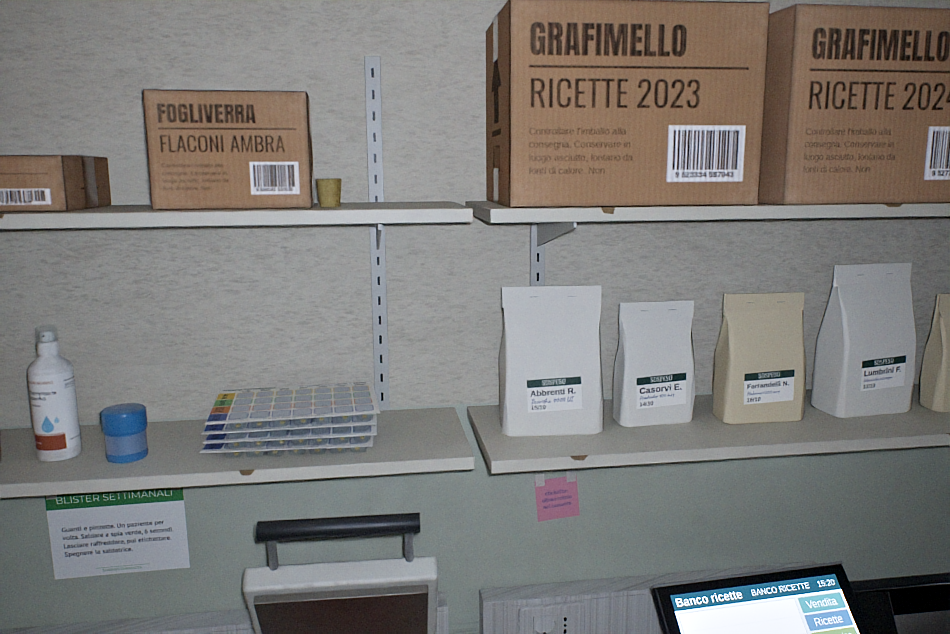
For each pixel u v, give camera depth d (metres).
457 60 1.229
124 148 1.180
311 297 1.262
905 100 1.072
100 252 1.201
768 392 1.209
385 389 1.295
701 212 1.051
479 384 1.330
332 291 1.265
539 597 1.366
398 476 1.338
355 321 1.279
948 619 1.397
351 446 1.088
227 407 1.123
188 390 1.259
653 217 1.043
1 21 1.125
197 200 1.013
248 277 1.241
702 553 1.454
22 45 1.134
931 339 1.285
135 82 1.166
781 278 1.378
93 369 1.231
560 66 0.997
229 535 1.312
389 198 1.252
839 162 1.073
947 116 1.086
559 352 1.151
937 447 1.489
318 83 1.205
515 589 1.392
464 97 1.241
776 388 1.209
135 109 1.172
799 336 1.212
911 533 1.515
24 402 1.224
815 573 1.351
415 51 1.217
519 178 1.016
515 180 1.016
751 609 1.297
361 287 1.271
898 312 1.246
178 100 0.987
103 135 1.172
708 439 1.153
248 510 1.309
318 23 1.189
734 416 1.215
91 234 1.195
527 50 0.989
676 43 1.009
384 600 1.054
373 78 1.204
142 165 1.188
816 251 1.379
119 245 1.204
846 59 1.047
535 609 1.356
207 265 1.228
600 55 1.000
